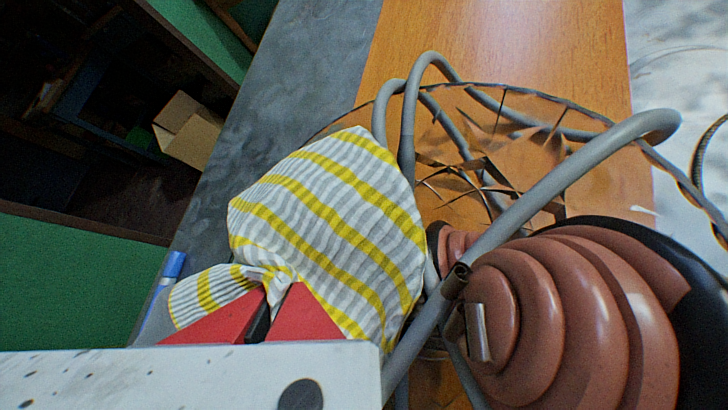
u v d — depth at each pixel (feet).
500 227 0.270
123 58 6.552
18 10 7.248
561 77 0.604
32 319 2.869
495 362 0.179
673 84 0.509
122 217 8.086
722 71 0.481
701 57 0.504
